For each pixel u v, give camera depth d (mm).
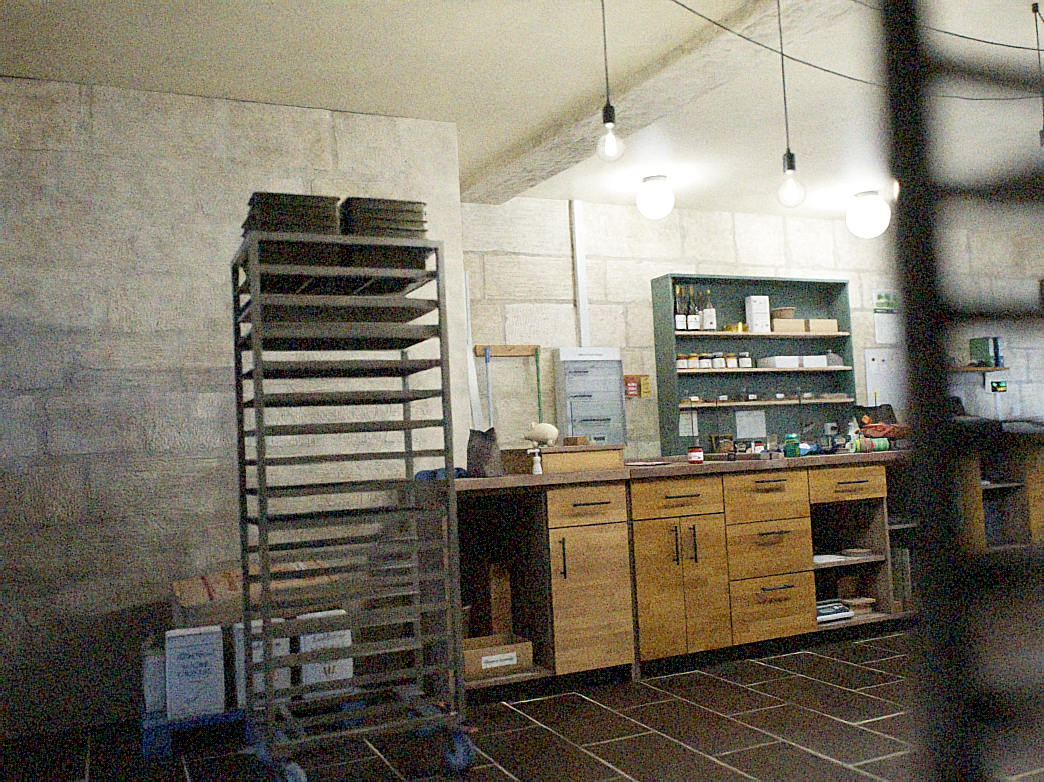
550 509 3766
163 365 3849
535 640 3870
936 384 496
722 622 4074
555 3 3313
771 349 6602
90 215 3776
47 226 3705
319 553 2799
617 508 3895
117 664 3698
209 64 3676
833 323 6659
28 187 3689
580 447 3856
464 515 4239
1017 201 489
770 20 3400
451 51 3668
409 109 4271
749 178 5716
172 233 3902
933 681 496
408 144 4365
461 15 3367
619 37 3621
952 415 500
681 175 5577
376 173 4293
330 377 3234
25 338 3646
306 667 3418
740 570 4133
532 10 3357
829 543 4885
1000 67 491
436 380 4340
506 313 5779
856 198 6224
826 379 6793
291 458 2785
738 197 6163
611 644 3838
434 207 4398
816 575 4754
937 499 491
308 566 3773
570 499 3807
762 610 4167
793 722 3236
